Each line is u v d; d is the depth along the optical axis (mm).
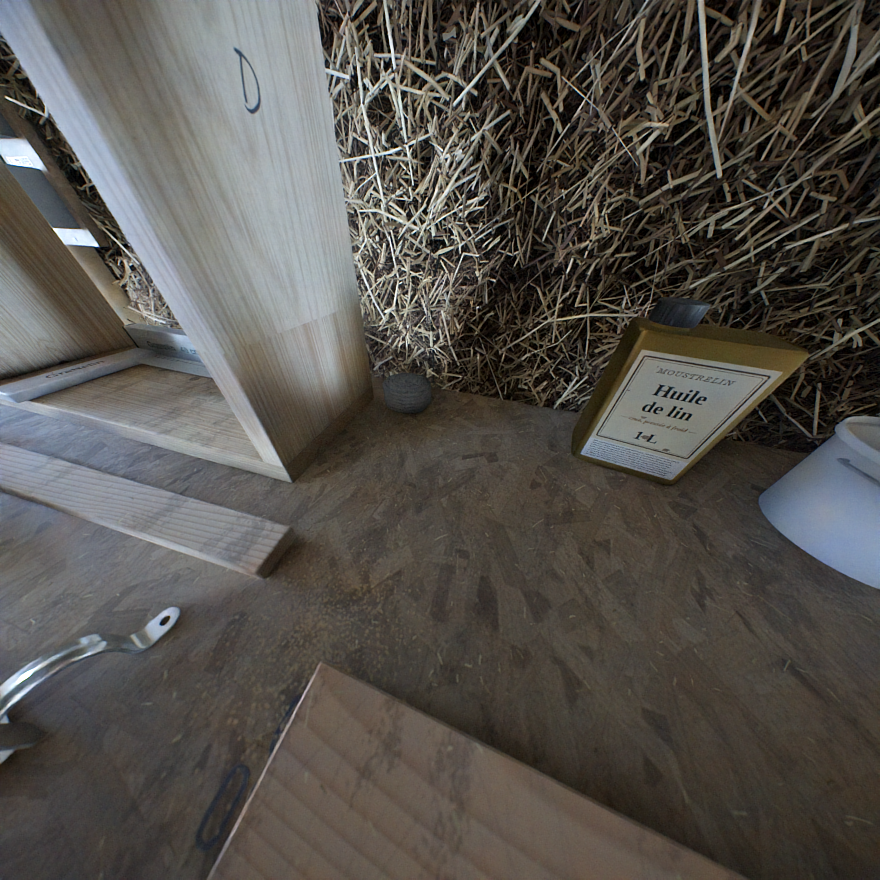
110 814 117
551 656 168
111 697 145
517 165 317
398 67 277
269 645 166
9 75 382
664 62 222
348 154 346
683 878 97
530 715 146
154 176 127
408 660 163
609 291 401
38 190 435
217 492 260
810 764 137
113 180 121
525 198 326
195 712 142
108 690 147
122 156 116
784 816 124
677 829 120
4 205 344
